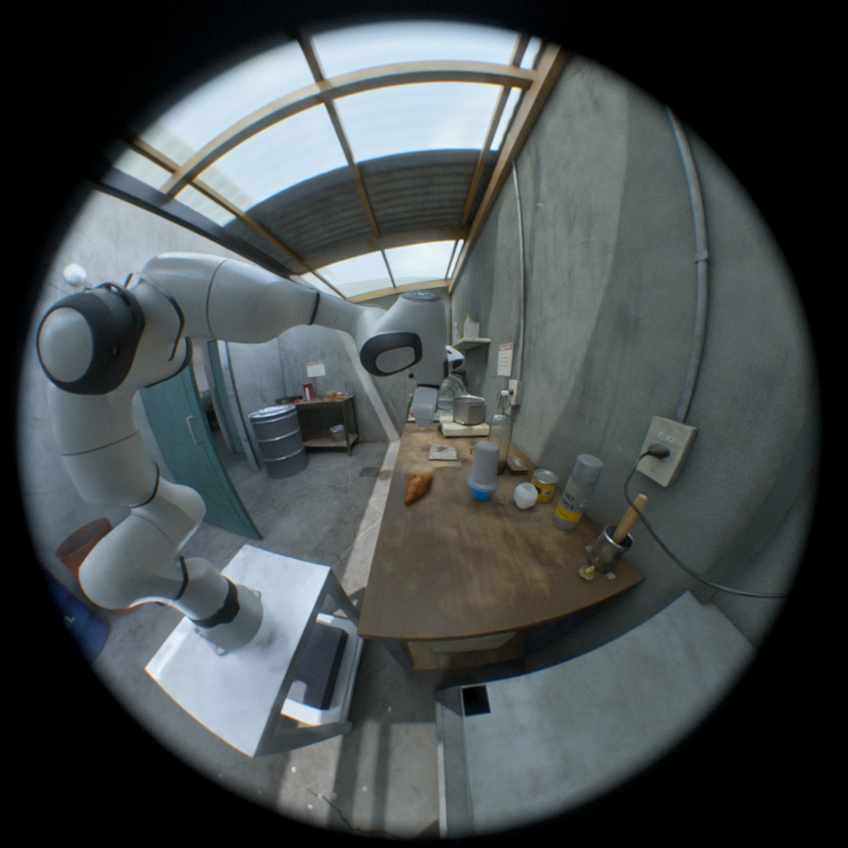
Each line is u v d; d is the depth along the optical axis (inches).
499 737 2.31
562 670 3.97
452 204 35.16
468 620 8.87
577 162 7.63
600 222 9.20
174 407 29.02
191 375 26.52
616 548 8.76
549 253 17.60
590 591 8.73
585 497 12.89
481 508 19.07
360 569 41.30
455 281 74.00
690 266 4.11
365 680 18.62
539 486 18.45
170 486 7.12
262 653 8.21
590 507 15.51
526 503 17.42
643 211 5.23
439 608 9.78
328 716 10.81
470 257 51.04
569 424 19.56
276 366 99.77
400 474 26.21
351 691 14.88
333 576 18.21
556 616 7.96
